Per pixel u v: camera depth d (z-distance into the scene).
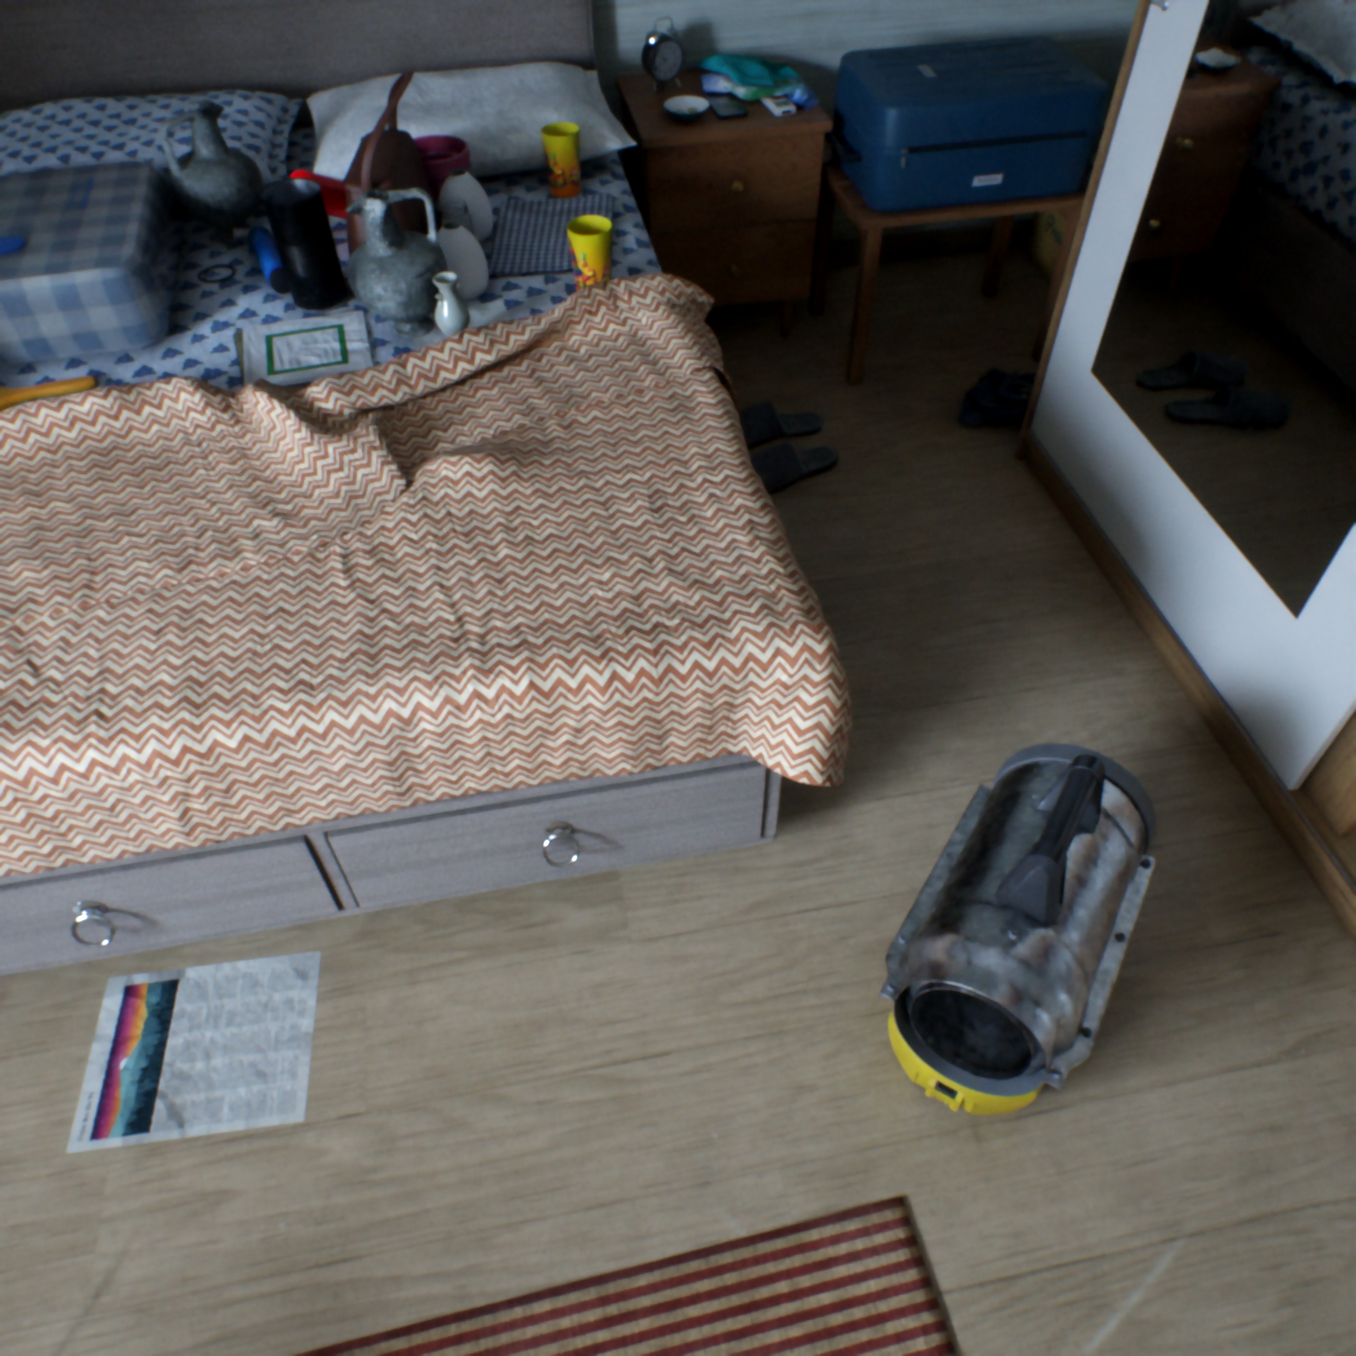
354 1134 1.500
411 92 2.295
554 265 2.012
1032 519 2.383
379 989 1.646
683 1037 1.590
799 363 2.822
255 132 2.232
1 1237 1.415
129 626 1.379
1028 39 2.535
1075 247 2.136
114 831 1.354
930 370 2.793
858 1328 1.330
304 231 1.810
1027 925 1.299
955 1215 1.422
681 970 1.662
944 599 2.214
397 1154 1.481
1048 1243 1.398
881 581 2.253
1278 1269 1.374
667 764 1.466
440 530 1.499
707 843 1.698
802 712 1.382
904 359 2.830
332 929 1.716
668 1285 1.364
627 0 2.551
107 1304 1.361
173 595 1.420
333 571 1.449
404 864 1.578
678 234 2.580
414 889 1.632
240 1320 1.348
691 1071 1.555
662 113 2.485
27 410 1.613
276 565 1.455
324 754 1.319
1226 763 1.921
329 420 1.629
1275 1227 1.408
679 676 1.339
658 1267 1.378
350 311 1.917
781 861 1.793
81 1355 1.324
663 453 1.617
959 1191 1.442
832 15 2.664
